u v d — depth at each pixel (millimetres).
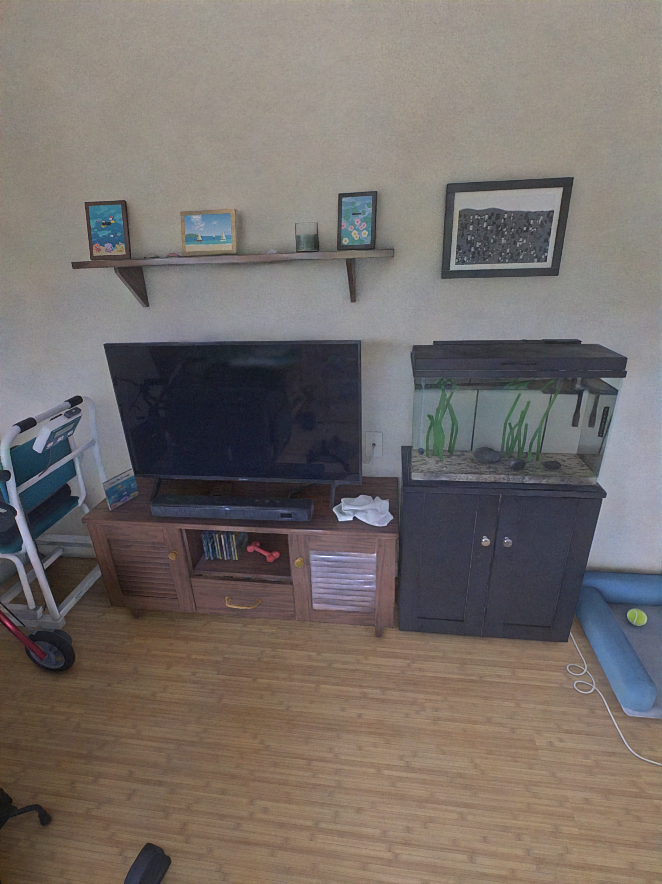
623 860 1142
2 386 2054
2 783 1367
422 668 1697
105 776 1377
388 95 1425
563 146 1417
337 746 1439
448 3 1315
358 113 1455
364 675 1678
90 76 1512
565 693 1580
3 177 1682
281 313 1750
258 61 1434
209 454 1789
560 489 1473
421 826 1229
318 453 1722
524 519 1536
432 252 1592
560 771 1345
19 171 1666
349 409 1633
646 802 1260
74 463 1937
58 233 1739
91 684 1681
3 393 2069
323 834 1221
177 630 1913
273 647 1813
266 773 1371
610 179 1436
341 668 1710
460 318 1669
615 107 1360
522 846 1179
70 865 1174
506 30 1322
